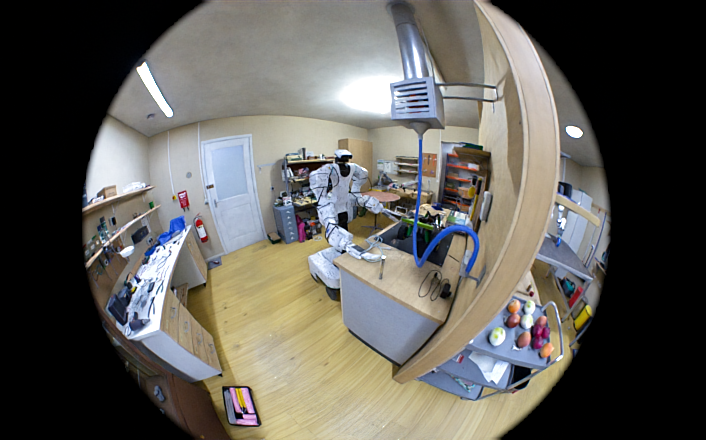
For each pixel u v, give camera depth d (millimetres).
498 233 257
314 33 446
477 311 263
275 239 2624
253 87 1041
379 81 1238
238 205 2281
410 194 3088
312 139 2962
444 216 1557
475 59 367
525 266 159
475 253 296
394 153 3762
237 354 785
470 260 309
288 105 1858
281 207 2564
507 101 137
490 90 260
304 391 621
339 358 931
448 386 453
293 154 2507
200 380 346
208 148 1570
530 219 143
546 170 89
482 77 539
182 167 1316
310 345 1037
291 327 1198
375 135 3960
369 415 436
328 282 1443
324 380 733
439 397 444
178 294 984
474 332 268
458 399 351
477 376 305
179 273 1117
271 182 2637
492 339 288
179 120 862
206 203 1817
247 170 2224
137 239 482
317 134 3002
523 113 86
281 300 1510
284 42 484
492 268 229
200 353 444
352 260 892
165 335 238
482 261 342
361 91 1554
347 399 579
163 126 689
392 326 717
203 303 1192
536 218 131
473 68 490
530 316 239
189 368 294
